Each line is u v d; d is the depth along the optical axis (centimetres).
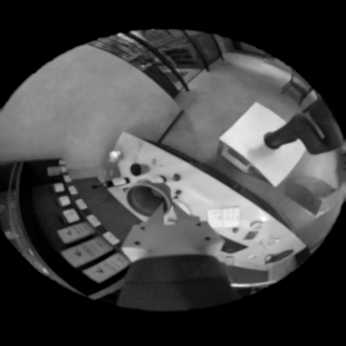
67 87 20.6
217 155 128.9
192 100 128.6
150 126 120.1
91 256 15.2
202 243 6.5
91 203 57.7
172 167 60.8
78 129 57.4
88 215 28.3
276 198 89.8
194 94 124.1
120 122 84.6
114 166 83.1
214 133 125.8
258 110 31.8
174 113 129.7
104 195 72.2
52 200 37.8
